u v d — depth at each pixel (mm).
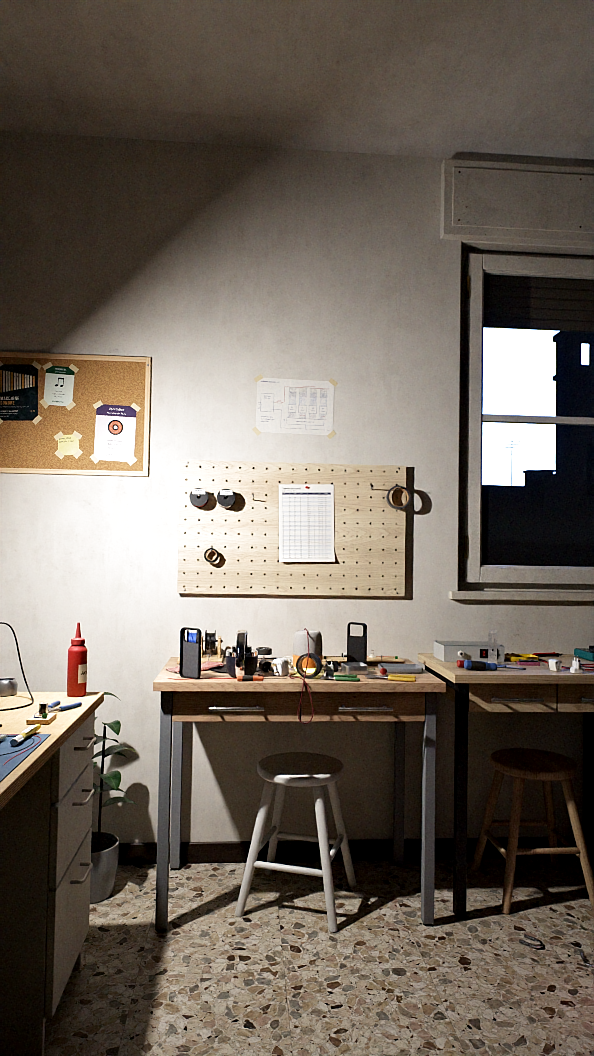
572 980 1921
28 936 1584
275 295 2709
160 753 2140
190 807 2620
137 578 2633
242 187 2712
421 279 2756
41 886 1590
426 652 2708
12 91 2529
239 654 2184
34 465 2605
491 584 2814
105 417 2630
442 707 2706
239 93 2518
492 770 2713
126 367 2643
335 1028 1709
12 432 2603
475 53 2298
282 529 2653
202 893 2375
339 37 2237
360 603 2695
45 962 1591
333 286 2727
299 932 2141
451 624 2720
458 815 2244
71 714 1719
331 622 2684
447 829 2692
